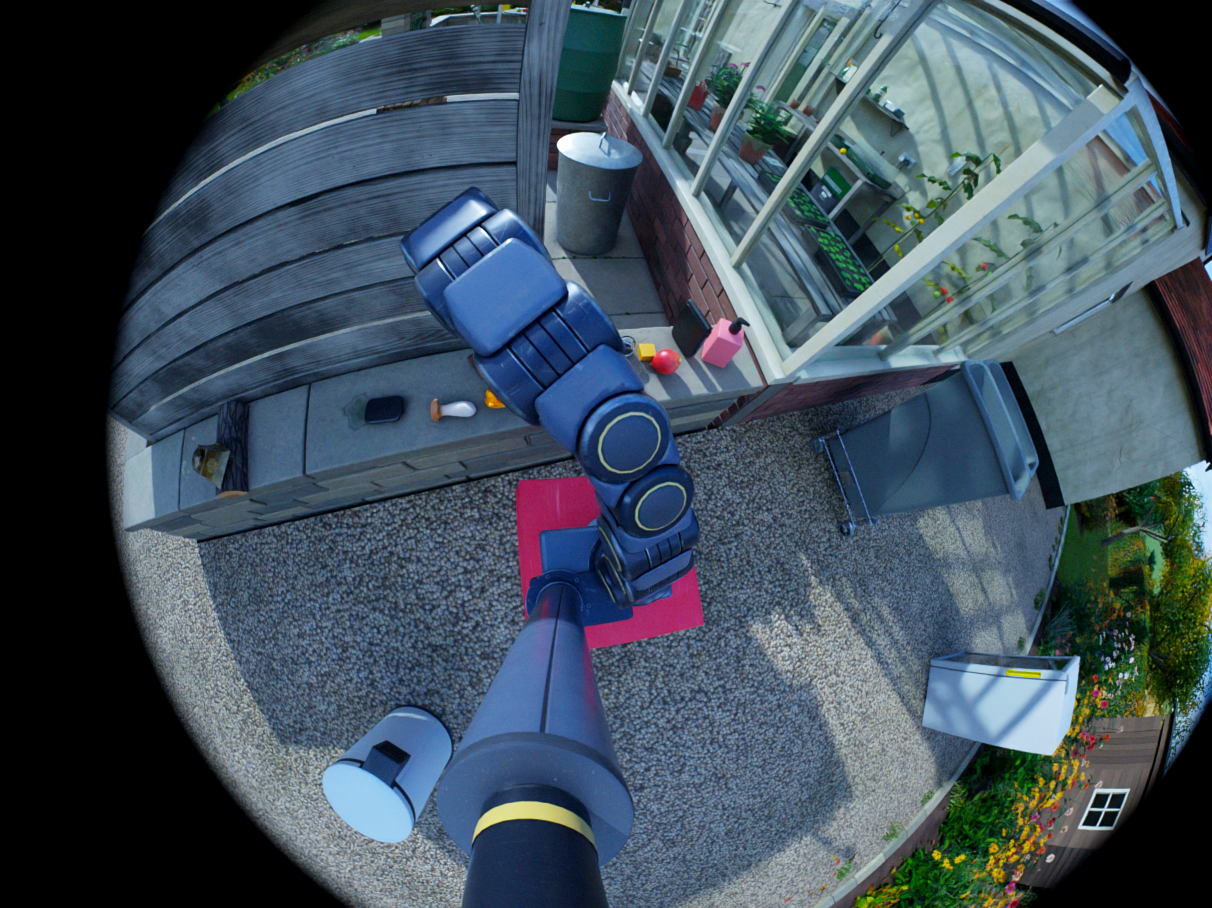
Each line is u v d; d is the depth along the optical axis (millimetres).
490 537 971
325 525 733
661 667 1021
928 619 1563
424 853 382
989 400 952
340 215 274
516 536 1005
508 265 122
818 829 899
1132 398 1874
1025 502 2753
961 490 928
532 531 548
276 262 251
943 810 1047
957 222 453
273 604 538
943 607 1646
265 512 547
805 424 1656
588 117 1509
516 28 174
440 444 624
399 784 343
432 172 312
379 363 610
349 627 665
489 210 126
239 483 346
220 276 173
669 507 204
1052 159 239
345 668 604
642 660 1009
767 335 1075
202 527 366
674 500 204
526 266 125
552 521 568
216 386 305
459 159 311
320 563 685
